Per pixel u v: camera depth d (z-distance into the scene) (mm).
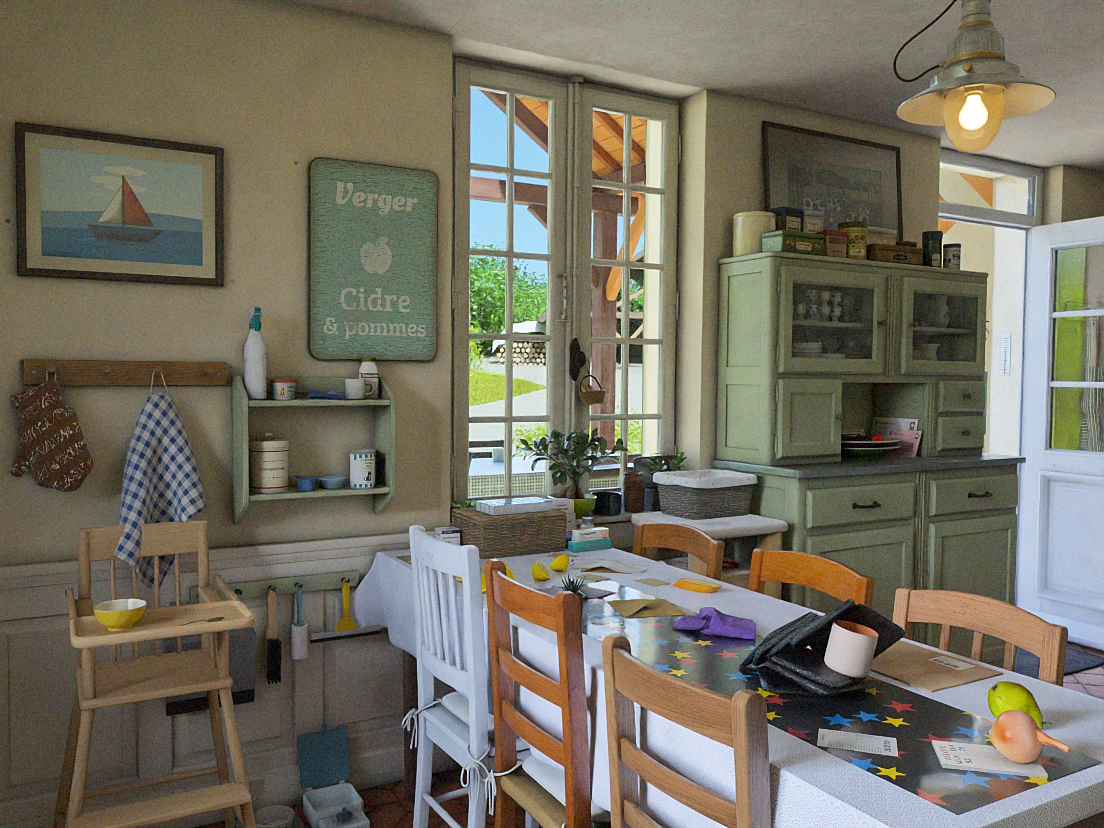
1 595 2390
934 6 2712
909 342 3670
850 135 3917
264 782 2747
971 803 1209
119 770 2558
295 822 2683
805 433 3411
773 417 3346
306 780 2759
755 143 3651
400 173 2885
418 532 2298
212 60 2618
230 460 2687
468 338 3222
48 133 2401
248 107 2673
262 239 2708
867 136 3969
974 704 1579
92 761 2517
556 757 1765
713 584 2384
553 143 3364
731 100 3581
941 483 3577
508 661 1898
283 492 2637
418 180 2916
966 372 3858
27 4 2385
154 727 2591
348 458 2866
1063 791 1247
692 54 3135
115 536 2387
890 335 3637
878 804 1205
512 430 3336
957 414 3872
